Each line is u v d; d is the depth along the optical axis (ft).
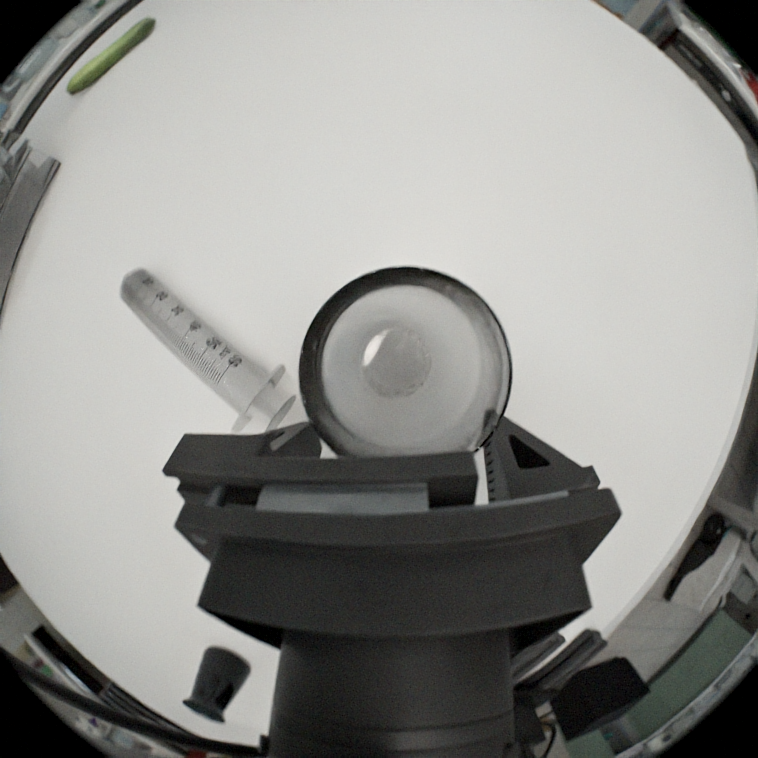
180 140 0.616
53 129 0.580
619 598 0.703
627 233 0.632
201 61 0.591
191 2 0.539
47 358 0.653
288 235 0.637
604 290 0.643
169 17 0.546
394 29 0.590
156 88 0.595
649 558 0.693
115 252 0.635
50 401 0.661
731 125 0.871
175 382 0.656
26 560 0.727
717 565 2.577
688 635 3.921
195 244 0.637
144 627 0.717
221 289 0.644
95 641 0.751
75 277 0.638
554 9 0.556
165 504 0.676
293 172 0.628
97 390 0.658
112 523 0.684
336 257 0.641
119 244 0.634
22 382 0.658
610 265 0.639
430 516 0.200
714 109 0.558
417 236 0.638
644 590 0.715
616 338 0.650
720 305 0.641
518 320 0.648
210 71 0.597
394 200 0.633
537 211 0.632
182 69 0.591
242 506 0.247
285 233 0.637
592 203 0.629
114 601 0.712
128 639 0.730
